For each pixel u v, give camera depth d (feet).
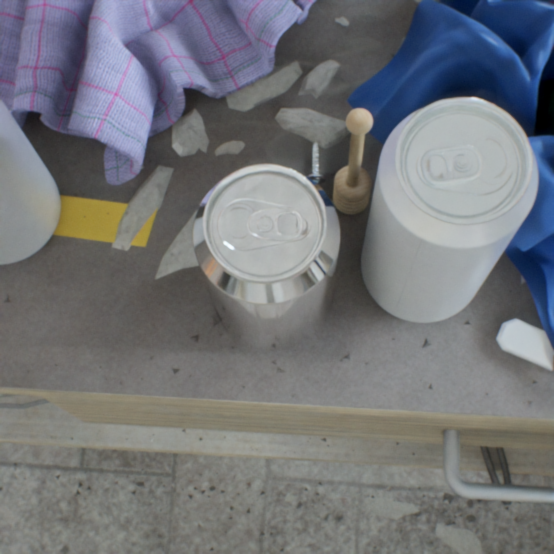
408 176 1.322
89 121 1.767
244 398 1.756
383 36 1.943
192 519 4.260
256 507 4.263
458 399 1.743
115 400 1.921
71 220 1.857
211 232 1.421
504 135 1.333
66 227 1.853
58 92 1.887
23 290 1.824
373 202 1.461
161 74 1.887
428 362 1.763
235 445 3.454
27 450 4.364
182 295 1.812
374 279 1.668
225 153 1.885
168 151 1.891
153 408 1.997
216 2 1.935
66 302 1.815
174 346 1.786
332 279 1.530
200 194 1.865
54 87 1.841
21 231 1.703
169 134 1.900
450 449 2.015
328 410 1.781
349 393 1.752
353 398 1.750
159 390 1.765
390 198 1.339
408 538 4.209
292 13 1.864
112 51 1.812
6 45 1.917
